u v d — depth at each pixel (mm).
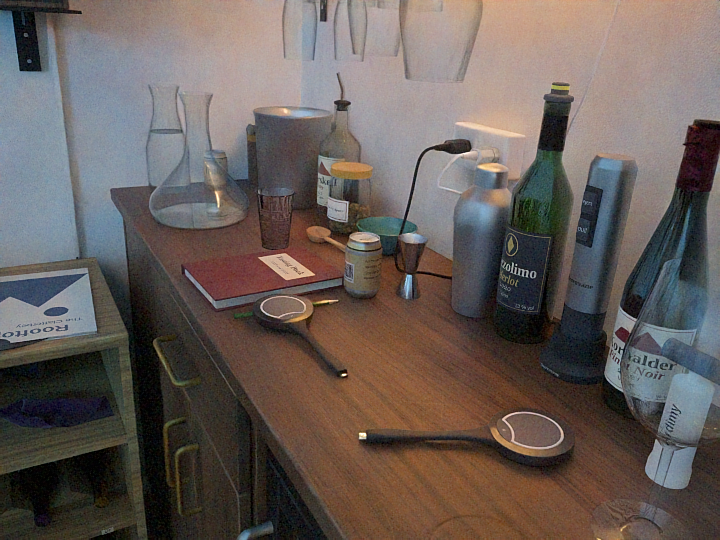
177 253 1027
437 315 856
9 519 1232
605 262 667
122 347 1111
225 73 1450
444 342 782
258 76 1490
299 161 1264
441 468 556
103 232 1439
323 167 1210
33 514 1250
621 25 738
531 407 655
